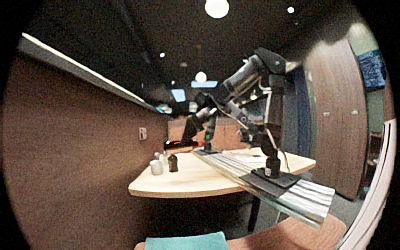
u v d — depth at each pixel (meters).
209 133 0.881
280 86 0.294
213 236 0.364
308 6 0.532
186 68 3.776
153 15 1.371
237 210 1.203
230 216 1.116
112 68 2.787
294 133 2.732
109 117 0.381
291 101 2.680
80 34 0.950
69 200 0.138
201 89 6.274
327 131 0.969
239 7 1.235
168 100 8.289
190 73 4.207
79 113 0.217
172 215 1.185
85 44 1.300
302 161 0.538
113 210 0.326
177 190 0.424
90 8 0.580
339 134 0.736
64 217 0.099
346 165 0.569
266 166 0.350
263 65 0.325
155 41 2.159
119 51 2.129
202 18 1.602
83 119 0.236
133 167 0.574
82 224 0.152
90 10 0.617
